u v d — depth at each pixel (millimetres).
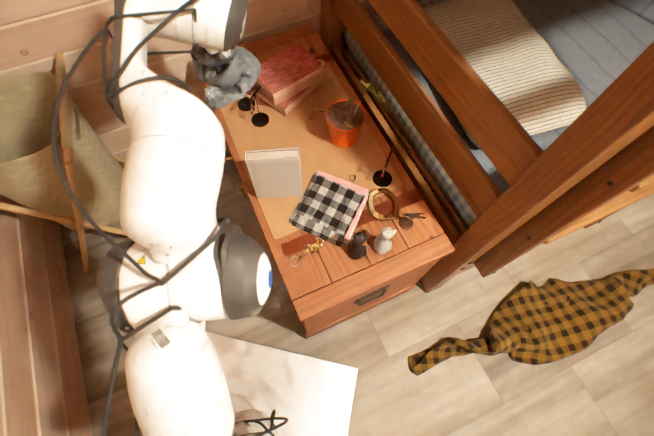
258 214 1010
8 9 962
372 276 935
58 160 389
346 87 1207
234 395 883
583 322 1303
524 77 1064
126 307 415
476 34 1153
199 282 405
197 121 404
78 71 1180
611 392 1275
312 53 1273
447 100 871
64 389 1168
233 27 511
